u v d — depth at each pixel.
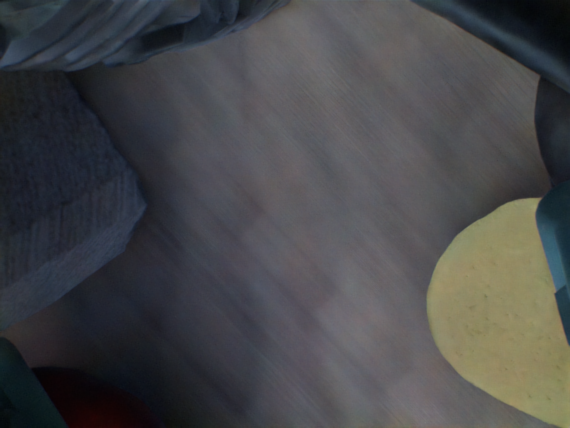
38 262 0.261
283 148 0.263
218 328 0.295
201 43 0.107
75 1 0.091
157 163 0.280
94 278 0.306
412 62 0.240
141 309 0.304
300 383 0.292
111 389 0.295
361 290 0.272
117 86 0.275
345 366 0.284
